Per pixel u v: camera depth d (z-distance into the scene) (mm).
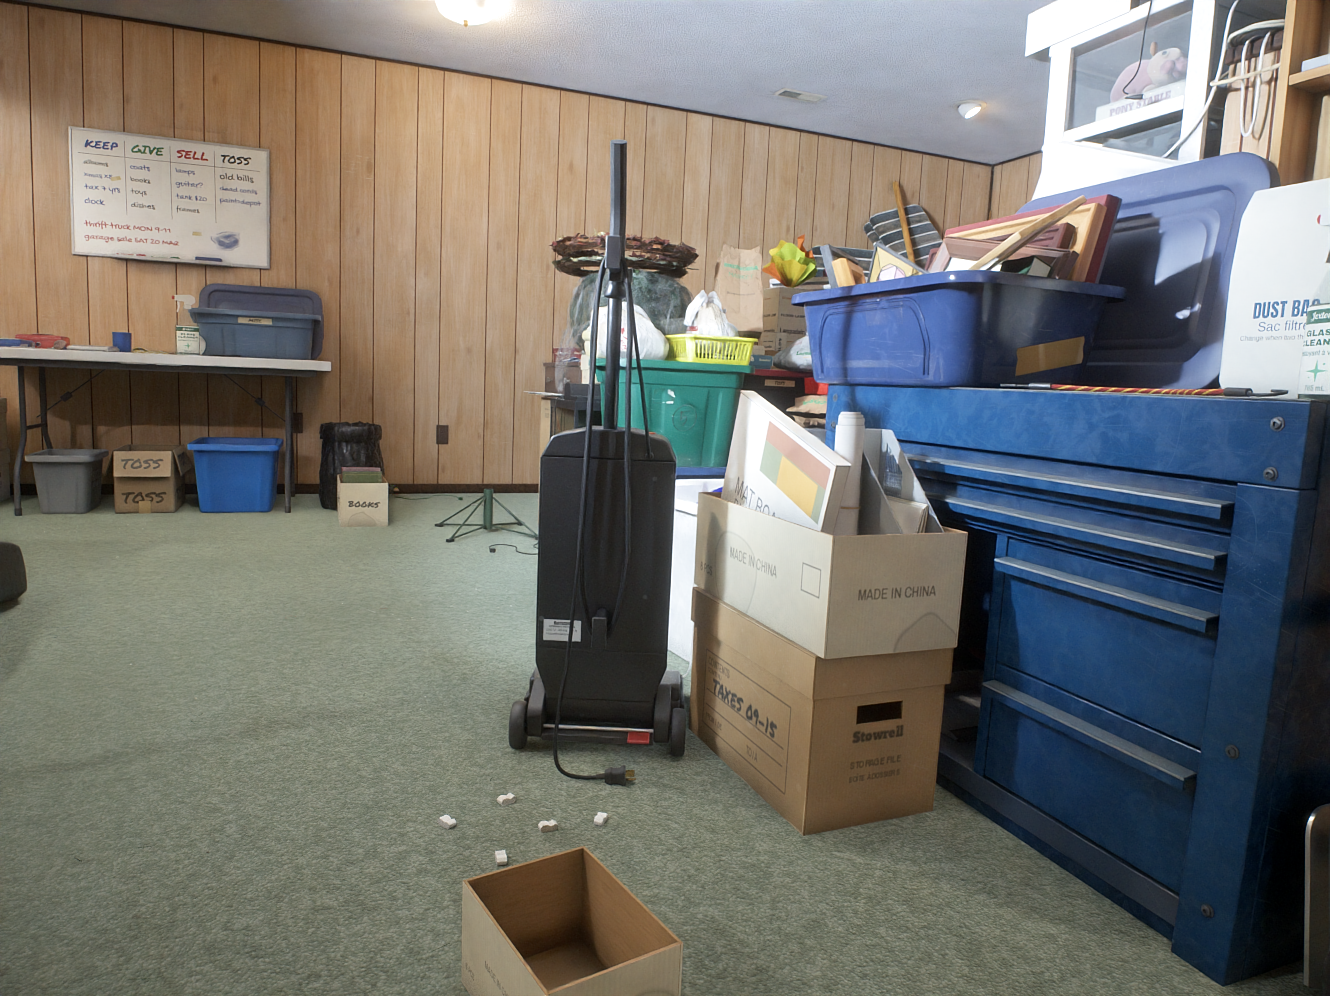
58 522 3640
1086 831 1234
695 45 4306
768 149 5567
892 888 1221
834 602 1290
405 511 4371
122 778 1430
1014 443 1349
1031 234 1359
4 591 2304
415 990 971
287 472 4135
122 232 4316
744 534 1540
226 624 2320
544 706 1634
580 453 1566
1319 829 968
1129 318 1610
